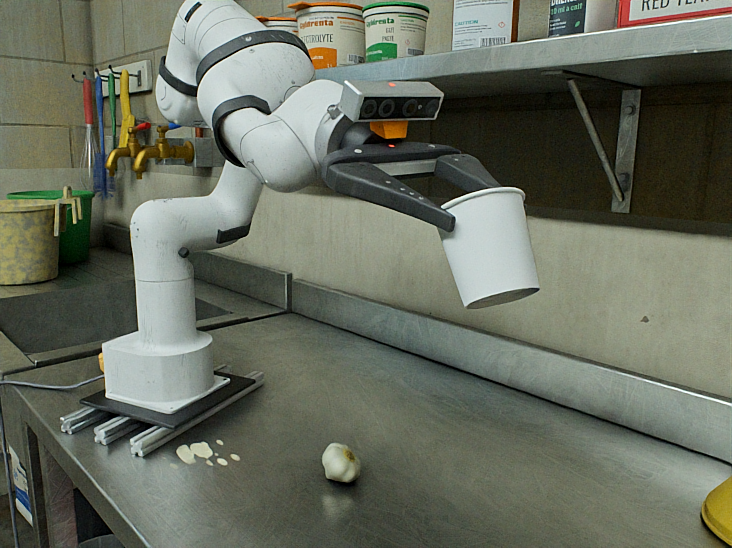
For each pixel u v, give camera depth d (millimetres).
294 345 1149
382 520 609
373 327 1180
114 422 777
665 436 783
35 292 1528
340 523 603
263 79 576
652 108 761
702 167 727
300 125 531
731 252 716
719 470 714
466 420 840
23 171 2042
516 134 912
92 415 812
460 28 793
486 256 393
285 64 583
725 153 707
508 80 726
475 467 715
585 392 860
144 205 791
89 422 804
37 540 1104
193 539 575
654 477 697
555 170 872
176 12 1646
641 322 807
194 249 837
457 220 404
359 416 847
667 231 767
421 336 1087
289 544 570
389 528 597
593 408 854
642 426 804
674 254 764
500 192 401
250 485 669
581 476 698
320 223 1294
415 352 1103
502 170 939
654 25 526
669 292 775
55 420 818
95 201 2226
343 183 436
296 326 1272
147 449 732
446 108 1004
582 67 605
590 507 637
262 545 568
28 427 1055
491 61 654
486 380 988
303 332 1231
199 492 654
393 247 1139
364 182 429
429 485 675
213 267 1633
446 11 978
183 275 811
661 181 765
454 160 501
